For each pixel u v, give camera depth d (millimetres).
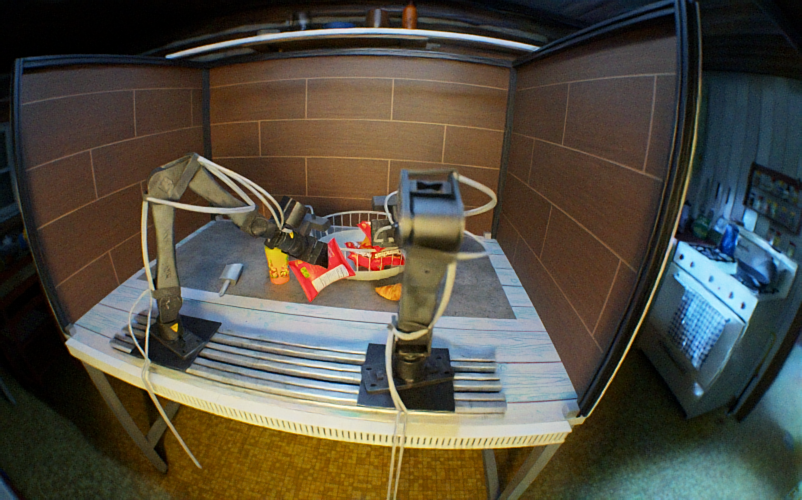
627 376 1690
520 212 1183
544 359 755
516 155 1244
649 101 424
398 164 1428
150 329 666
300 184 1492
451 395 598
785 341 822
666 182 377
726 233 1326
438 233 399
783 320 878
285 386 598
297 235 838
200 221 1462
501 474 1183
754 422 977
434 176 1439
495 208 1450
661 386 1551
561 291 800
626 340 479
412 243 411
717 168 1561
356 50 1203
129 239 964
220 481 1037
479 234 1538
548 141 919
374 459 1269
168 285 601
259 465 1161
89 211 745
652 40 372
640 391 1549
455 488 1132
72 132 609
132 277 978
